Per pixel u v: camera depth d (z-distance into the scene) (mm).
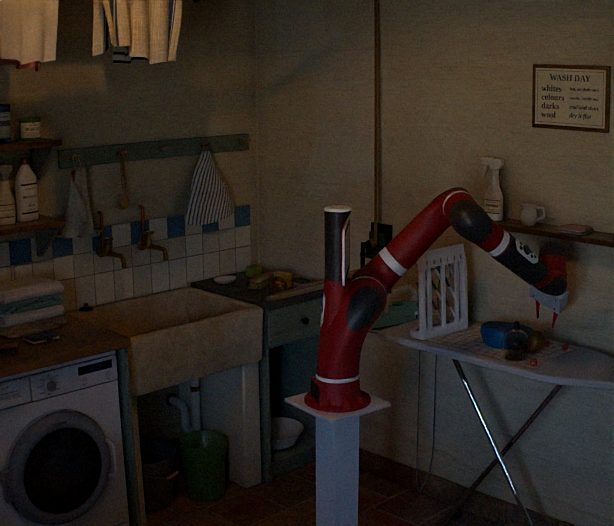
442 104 3626
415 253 2857
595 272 3239
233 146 4350
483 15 3406
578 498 3429
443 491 3931
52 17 2475
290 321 4037
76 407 3283
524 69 3317
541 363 3051
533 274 2777
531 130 3343
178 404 4263
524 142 3374
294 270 4427
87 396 3311
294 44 4181
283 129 4327
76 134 3753
